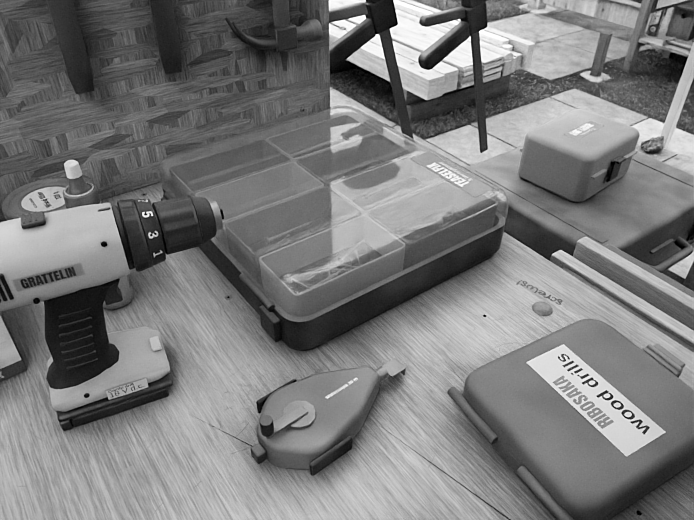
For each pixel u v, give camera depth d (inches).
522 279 26.82
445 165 28.16
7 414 20.85
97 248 17.30
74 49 26.42
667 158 68.88
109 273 17.92
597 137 50.83
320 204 28.12
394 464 19.36
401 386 21.92
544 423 18.69
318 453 18.63
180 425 20.52
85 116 29.14
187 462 19.38
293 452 18.56
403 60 114.74
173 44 28.85
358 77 136.52
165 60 29.02
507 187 52.83
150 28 28.81
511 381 20.03
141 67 29.51
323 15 33.98
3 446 19.82
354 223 25.79
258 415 20.86
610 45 155.37
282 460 18.83
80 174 22.25
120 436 20.15
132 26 28.29
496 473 19.12
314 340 22.74
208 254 27.01
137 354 21.18
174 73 30.64
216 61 31.63
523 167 53.08
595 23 170.43
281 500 18.35
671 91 131.33
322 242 25.17
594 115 54.34
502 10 178.51
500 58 115.60
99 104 29.23
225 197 25.85
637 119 119.65
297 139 30.24
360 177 28.84
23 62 26.40
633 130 51.93
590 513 16.74
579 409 19.11
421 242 24.66
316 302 22.57
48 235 16.87
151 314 24.89
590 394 19.59
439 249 25.76
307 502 18.31
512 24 169.32
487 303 25.53
